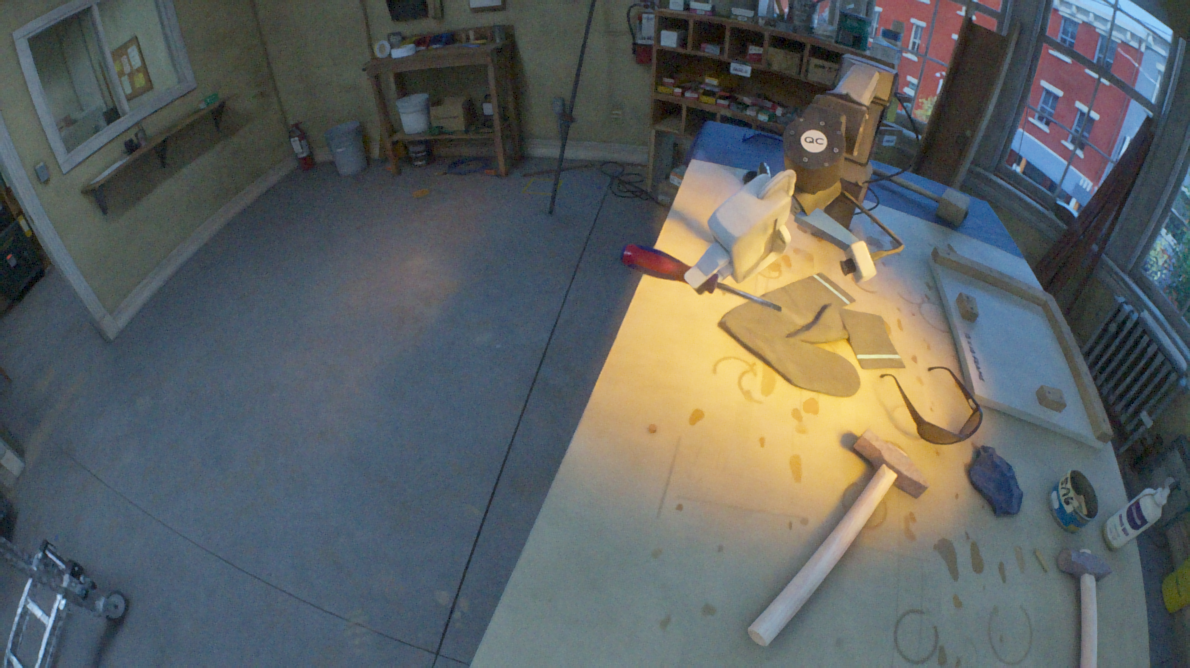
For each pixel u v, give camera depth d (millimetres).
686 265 465
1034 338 643
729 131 1262
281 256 2495
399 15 2413
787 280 767
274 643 1122
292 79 2914
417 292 2158
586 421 586
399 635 1169
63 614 843
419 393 1749
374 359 1877
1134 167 992
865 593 420
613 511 506
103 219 1870
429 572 1297
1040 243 1738
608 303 2050
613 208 2610
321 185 3148
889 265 806
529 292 2118
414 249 2411
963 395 586
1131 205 1105
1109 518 404
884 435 550
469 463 1544
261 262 2476
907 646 373
